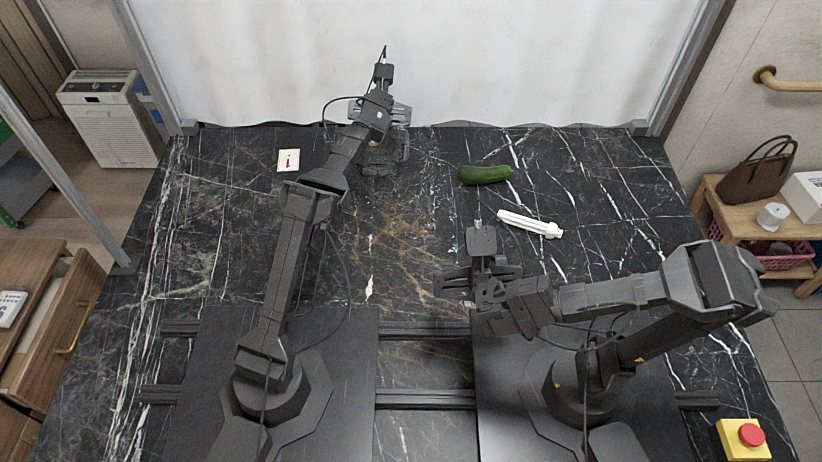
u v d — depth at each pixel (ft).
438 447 3.074
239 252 4.021
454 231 4.121
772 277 6.353
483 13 4.096
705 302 2.246
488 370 3.253
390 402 3.153
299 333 3.438
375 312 3.531
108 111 7.393
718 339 3.485
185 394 3.181
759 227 5.644
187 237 4.124
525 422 3.043
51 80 8.554
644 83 4.577
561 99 4.671
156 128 8.121
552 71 4.497
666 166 4.552
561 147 4.727
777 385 5.921
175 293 3.790
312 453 2.950
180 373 3.393
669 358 3.405
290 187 2.755
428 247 4.024
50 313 3.754
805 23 4.670
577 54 4.304
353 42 4.294
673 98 4.450
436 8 4.025
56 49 7.760
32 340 3.618
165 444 3.104
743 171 5.541
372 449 2.962
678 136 5.794
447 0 3.985
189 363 3.312
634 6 3.999
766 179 5.644
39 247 4.102
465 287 2.773
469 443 3.085
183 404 3.141
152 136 7.996
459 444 3.083
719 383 3.288
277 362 2.823
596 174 4.501
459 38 4.276
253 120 4.961
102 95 7.191
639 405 3.093
